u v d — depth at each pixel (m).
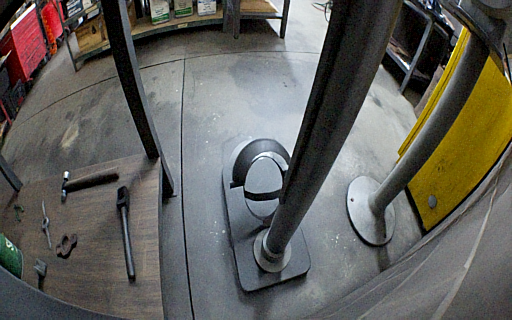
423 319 0.104
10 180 0.374
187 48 1.536
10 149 0.758
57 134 0.934
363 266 0.758
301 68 1.515
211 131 1.062
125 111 1.091
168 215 0.797
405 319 0.134
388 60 2.087
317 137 0.274
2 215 0.332
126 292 0.427
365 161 1.077
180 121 1.080
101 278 0.425
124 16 0.337
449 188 0.658
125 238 0.485
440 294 0.115
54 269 0.375
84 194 0.547
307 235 0.820
